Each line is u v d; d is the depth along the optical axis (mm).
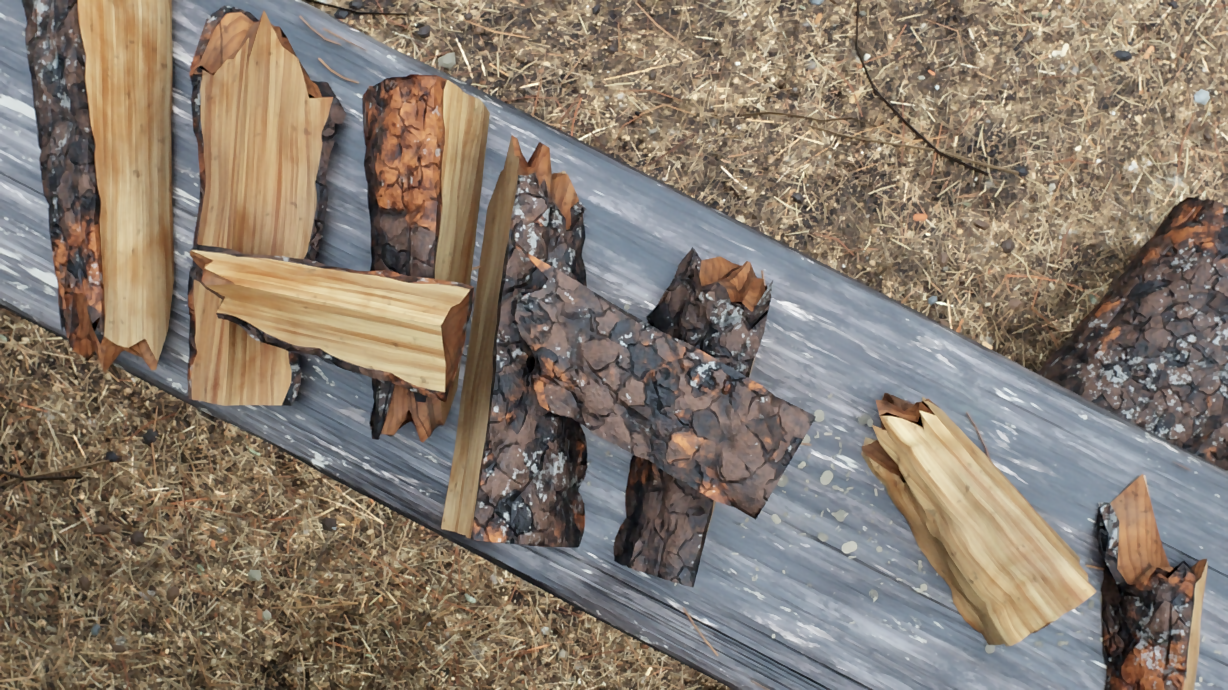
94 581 1198
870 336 773
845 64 1243
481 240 778
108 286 722
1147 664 726
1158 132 1237
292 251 754
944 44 1245
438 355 686
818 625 758
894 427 728
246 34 746
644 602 759
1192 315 1062
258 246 738
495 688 1190
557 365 705
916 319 775
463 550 1201
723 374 695
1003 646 756
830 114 1239
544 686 1190
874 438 768
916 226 1229
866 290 777
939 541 744
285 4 792
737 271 746
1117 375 1063
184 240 779
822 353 772
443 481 766
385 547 1202
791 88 1241
